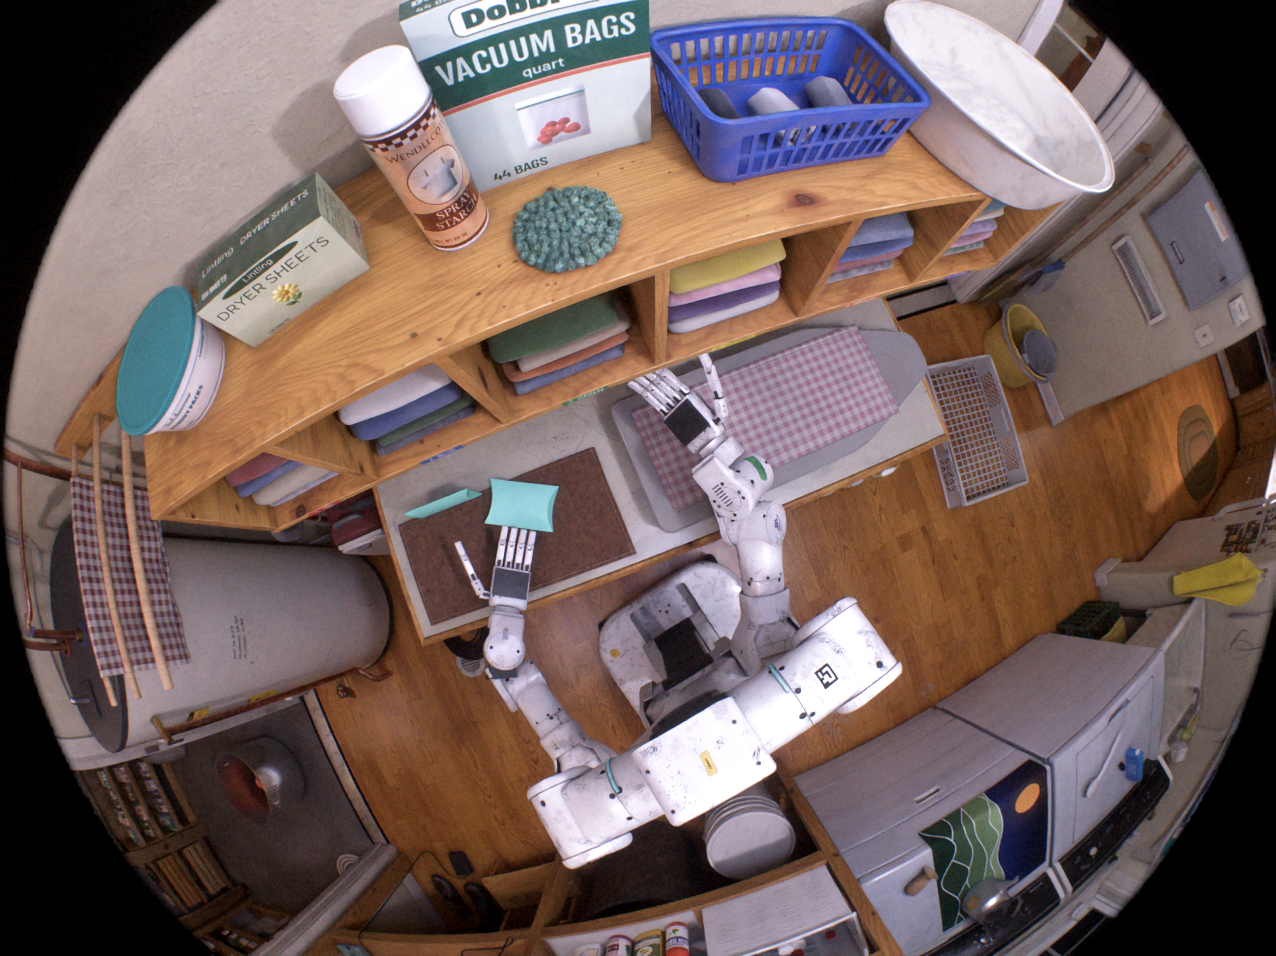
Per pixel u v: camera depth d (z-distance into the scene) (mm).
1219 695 890
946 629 2001
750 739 492
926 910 1005
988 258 775
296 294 439
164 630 659
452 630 1163
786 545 2064
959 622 2003
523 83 354
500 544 1101
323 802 1933
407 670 2023
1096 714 1110
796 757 1951
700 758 490
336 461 620
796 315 760
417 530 1189
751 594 918
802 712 585
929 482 2083
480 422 749
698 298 668
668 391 901
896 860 1072
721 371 1139
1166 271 1027
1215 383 2121
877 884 1033
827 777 1768
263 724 1985
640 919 1122
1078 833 997
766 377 1134
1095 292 1505
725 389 1132
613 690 2005
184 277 458
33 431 361
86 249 258
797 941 957
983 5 376
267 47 243
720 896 1138
